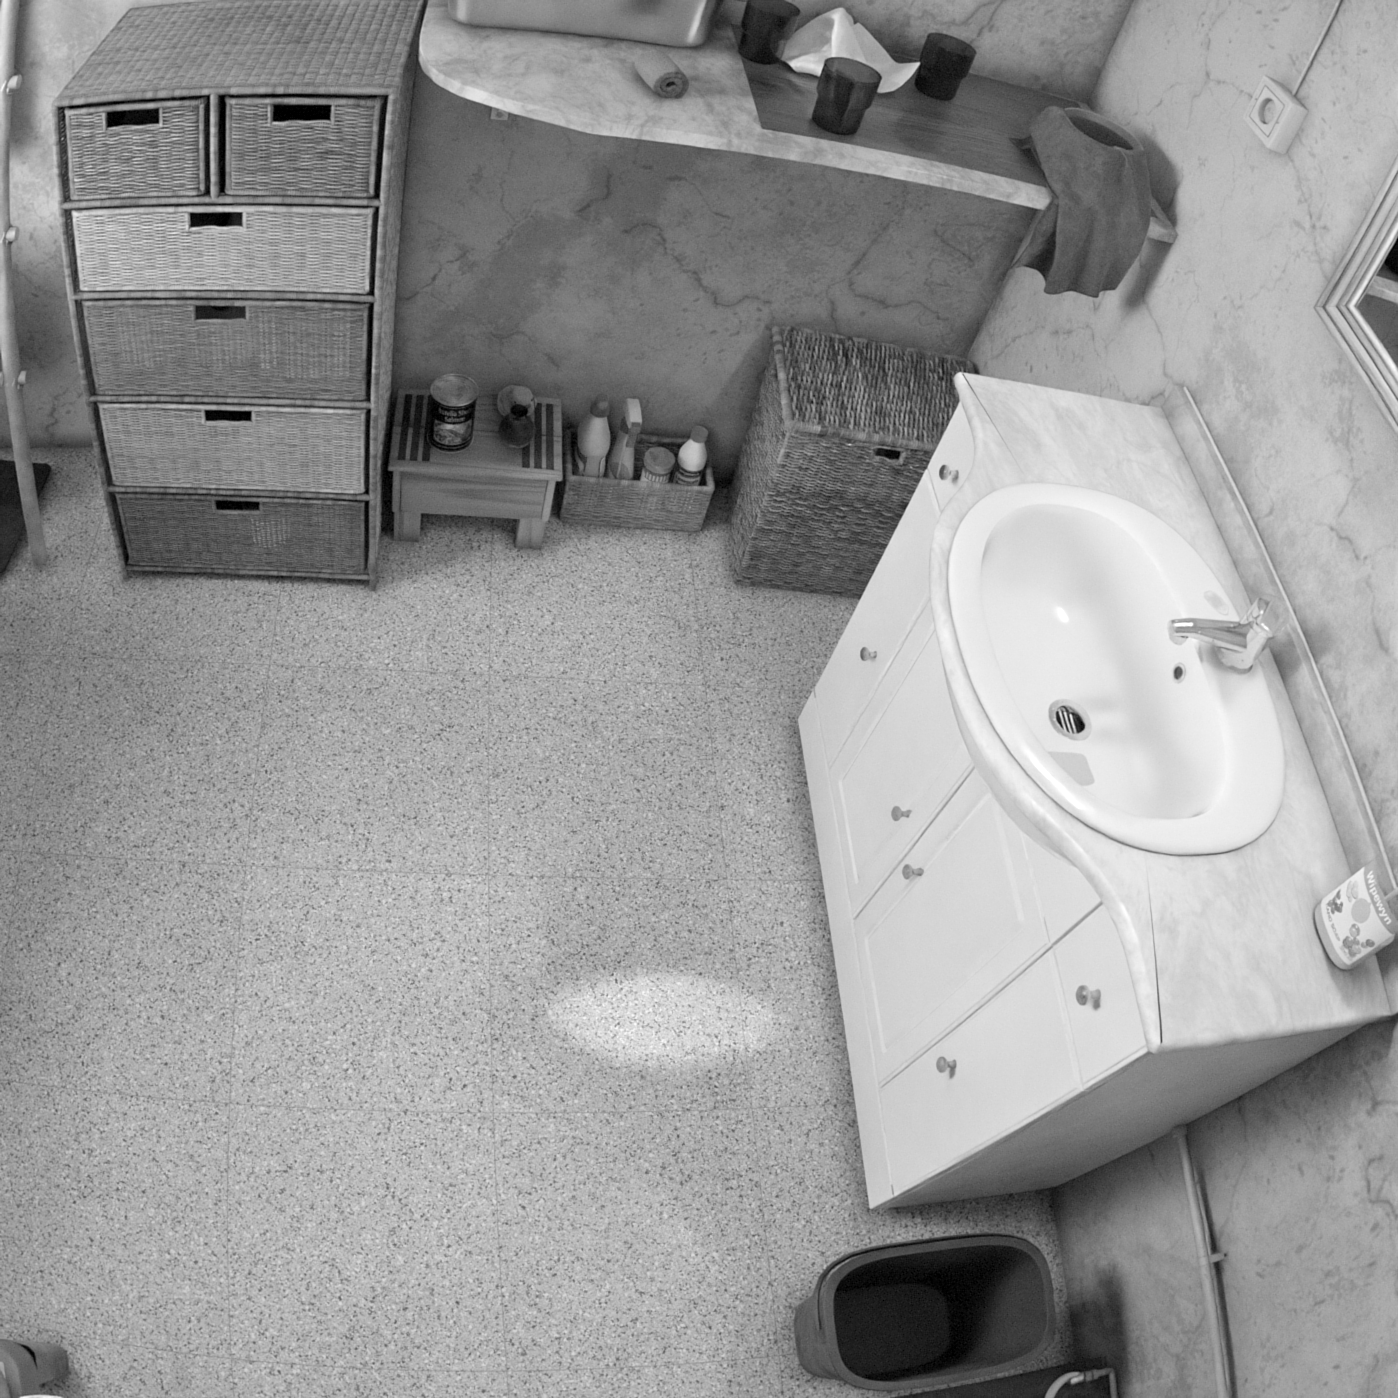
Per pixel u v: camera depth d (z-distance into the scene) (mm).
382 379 1875
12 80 1331
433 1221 1578
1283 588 1348
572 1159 1677
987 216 1978
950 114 1581
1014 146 1568
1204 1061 1136
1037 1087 1252
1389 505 1153
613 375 2245
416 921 1833
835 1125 1793
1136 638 1406
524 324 2116
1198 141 1464
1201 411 1515
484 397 2182
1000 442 1439
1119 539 1401
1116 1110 1283
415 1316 1492
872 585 1836
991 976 1384
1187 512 1457
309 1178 1569
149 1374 1331
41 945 1649
